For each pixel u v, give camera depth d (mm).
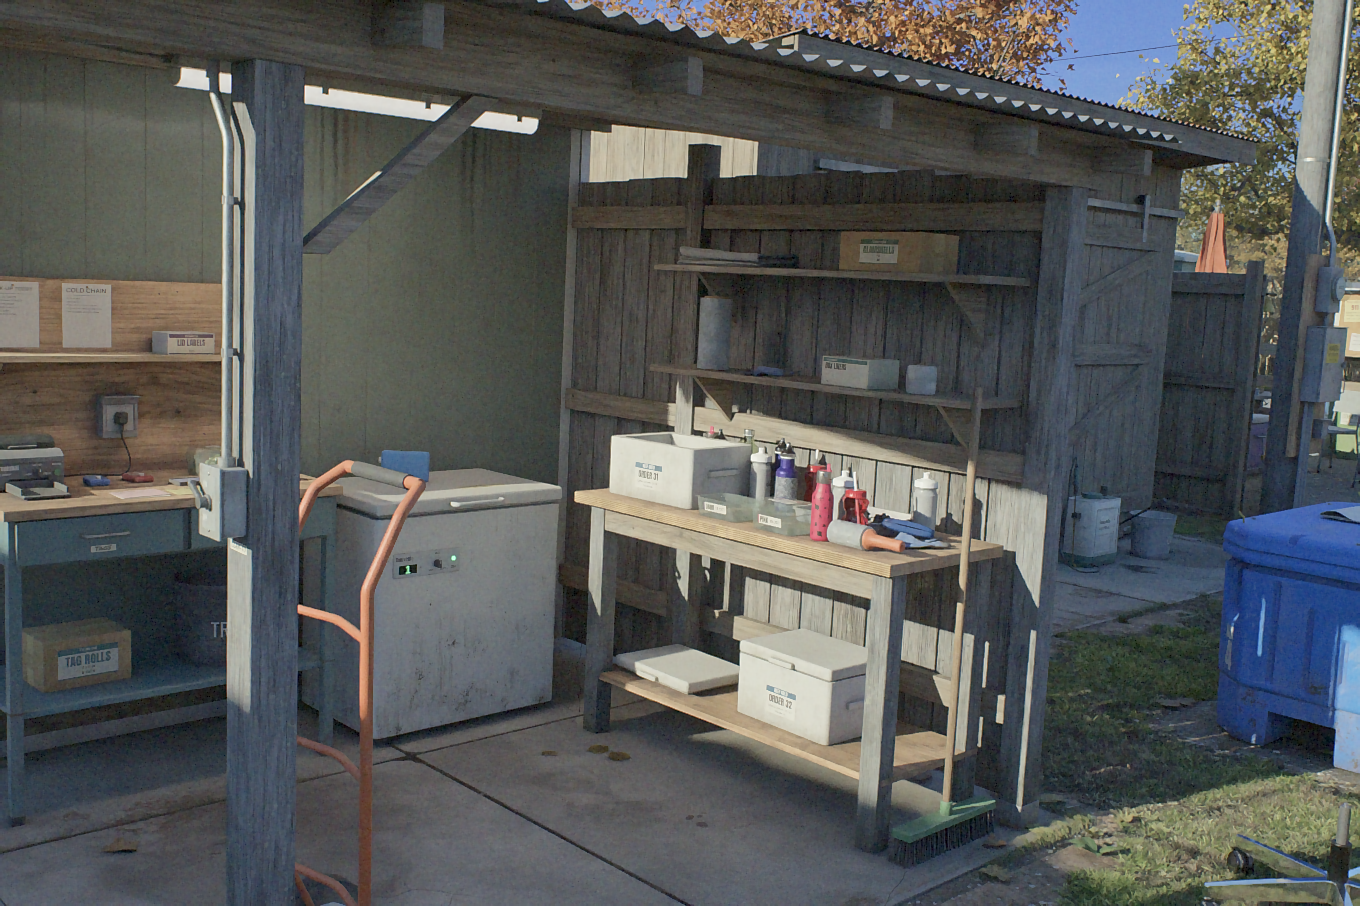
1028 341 4035
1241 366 9881
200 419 4537
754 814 4089
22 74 4055
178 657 4334
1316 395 8966
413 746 4531
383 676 4464
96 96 4209
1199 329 10234
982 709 4173
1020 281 3929
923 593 4367
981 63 21305
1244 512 10273
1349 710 4676
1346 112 26187
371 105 3995
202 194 4477
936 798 4289
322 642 4360
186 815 3882
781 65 2982
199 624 4215
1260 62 25223
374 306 4968
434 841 3787
